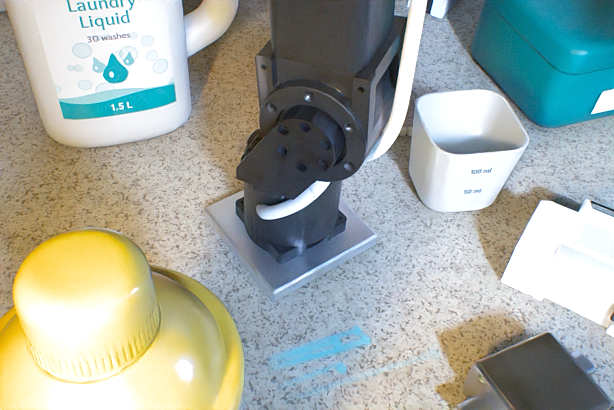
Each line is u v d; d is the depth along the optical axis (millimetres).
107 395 172
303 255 420
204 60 576
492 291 423
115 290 160
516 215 469
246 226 427
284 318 400
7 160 479
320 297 412
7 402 175
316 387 371
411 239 449
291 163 347
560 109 518
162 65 460
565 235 411
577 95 511
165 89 474
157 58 454
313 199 373
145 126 488
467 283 426
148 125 489
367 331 397
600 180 498
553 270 399
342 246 427
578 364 358
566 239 408
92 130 476
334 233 430
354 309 407
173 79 473
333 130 328
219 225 434
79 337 158
